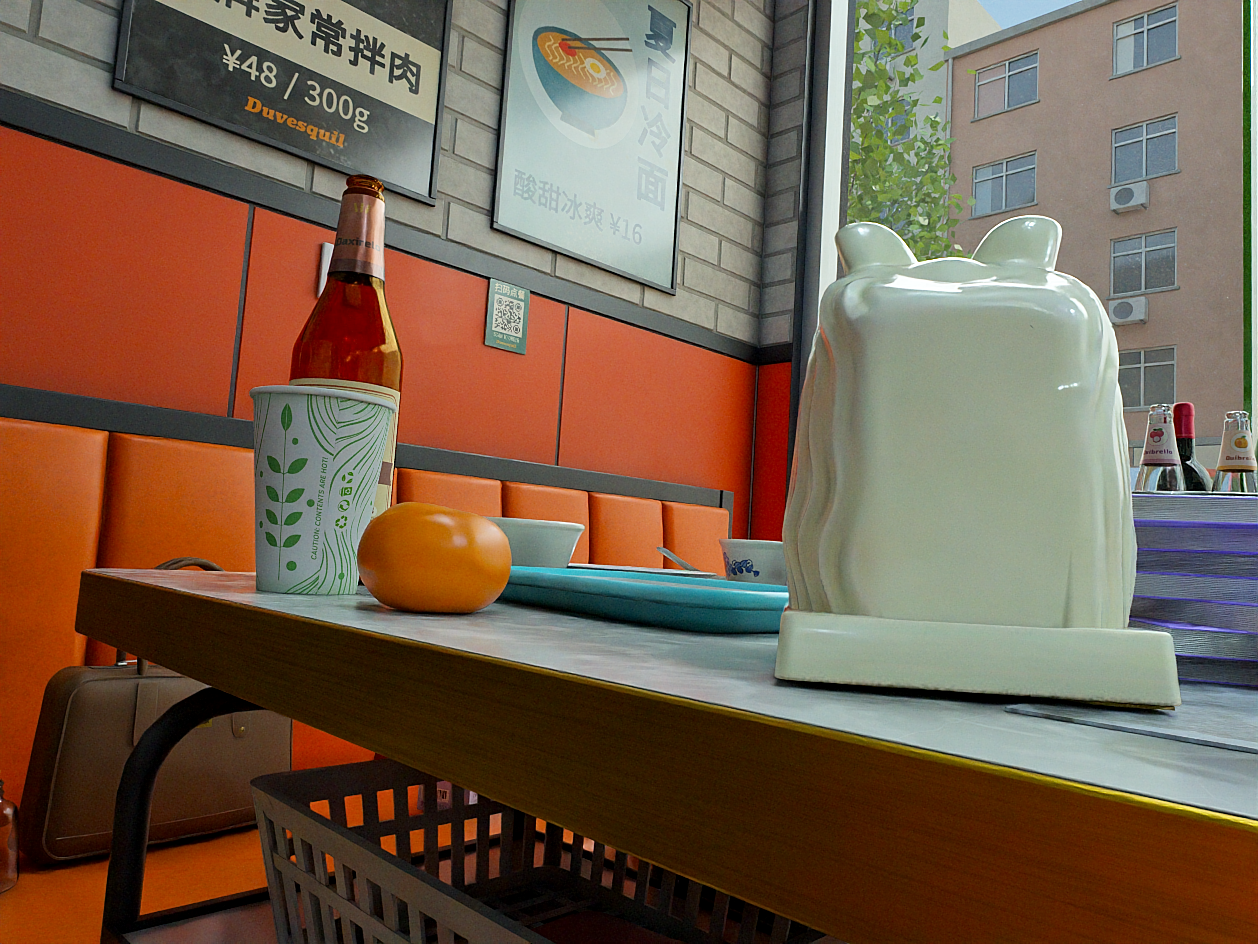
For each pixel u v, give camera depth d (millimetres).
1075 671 222
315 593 477
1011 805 152
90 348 1127
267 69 1290
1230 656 293
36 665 988
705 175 1998
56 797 817
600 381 1754
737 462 2058
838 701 216
